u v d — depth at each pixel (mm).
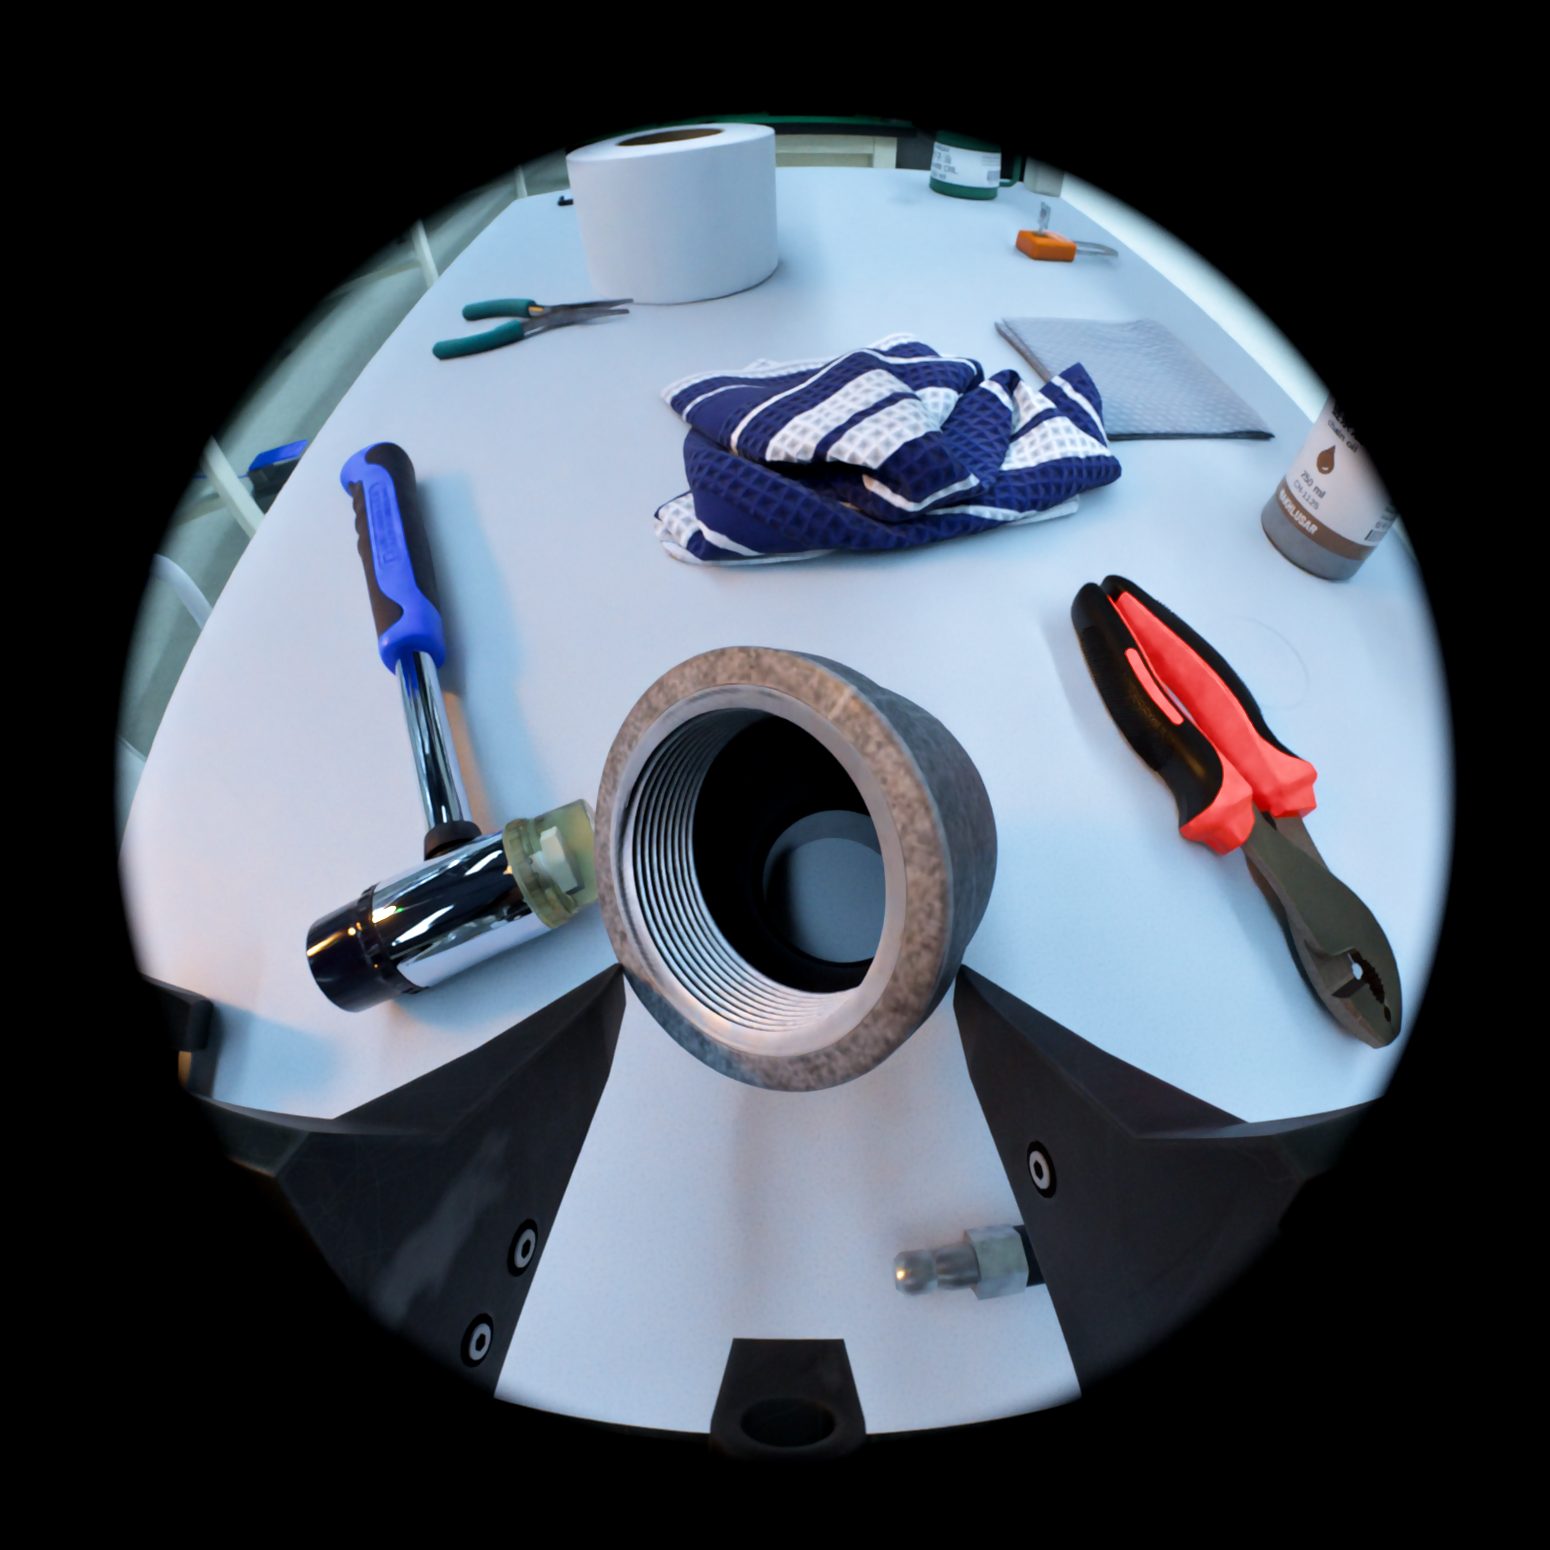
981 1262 129
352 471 266
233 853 198
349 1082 163
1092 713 221
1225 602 249
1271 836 180
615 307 395
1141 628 224
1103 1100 71
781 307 386
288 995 174
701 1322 136
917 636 239
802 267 424
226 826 203
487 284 438
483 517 281
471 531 276
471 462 305
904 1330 134
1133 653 208
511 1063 81
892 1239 145
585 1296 138
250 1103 158
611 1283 140
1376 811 199
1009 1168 93
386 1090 162
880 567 258
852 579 255
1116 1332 61
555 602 252
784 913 187
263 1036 168
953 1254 133
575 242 478
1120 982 175
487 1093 73
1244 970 174
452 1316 61
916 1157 154
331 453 321
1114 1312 63
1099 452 262
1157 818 200
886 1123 159
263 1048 166
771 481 235
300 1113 158
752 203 353
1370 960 158
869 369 247
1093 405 283
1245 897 186
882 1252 143
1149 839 196
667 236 350
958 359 277
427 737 191
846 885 191
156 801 209
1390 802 201
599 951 182
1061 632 240
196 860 197
